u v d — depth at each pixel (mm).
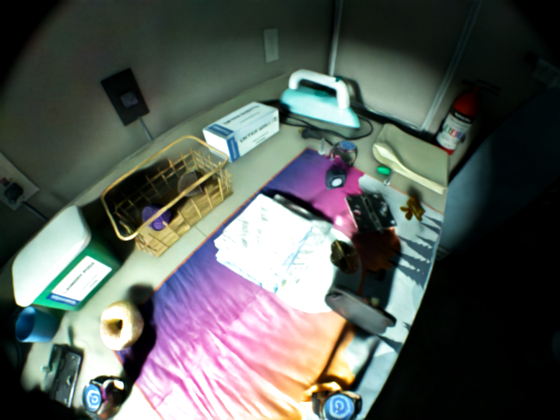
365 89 897
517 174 557
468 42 484
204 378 228
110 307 254
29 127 207
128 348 241
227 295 304
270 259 326
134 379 215
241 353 253
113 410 176
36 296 179
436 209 405
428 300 1098
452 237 986
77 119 276
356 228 378
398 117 893
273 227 361
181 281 315
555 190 1737
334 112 572
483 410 653
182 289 307
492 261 1218
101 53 249
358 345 257
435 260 1261
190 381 224
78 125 283
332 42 811
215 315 285
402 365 888
